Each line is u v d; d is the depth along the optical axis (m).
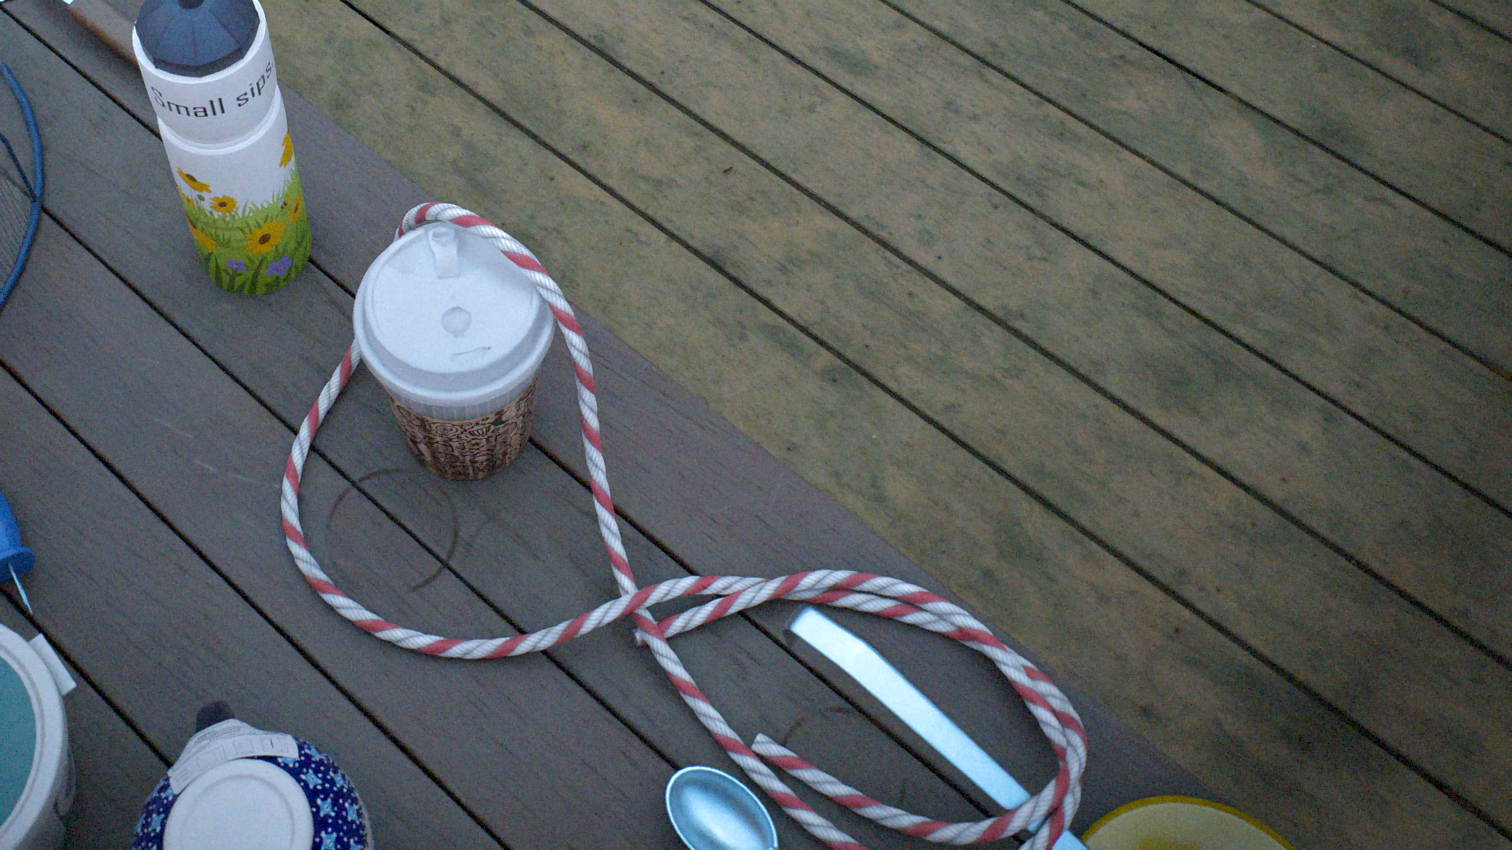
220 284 0.956
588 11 2.198
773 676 0.822
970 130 2.070
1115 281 1.938
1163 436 1.825
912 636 0.831
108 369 0.931
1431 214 1.982
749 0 2.203
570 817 0.785
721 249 1.978
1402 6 2.170
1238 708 1.649
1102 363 1.876
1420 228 1.971
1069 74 2.118
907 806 0.784
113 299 0.957
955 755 0.761
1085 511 1.774
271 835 0.696
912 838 0.776
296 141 1.020
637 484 0.882
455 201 2.027
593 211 2.013
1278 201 1.998
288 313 0.949
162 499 0.884
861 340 1.902
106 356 0.935
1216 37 2.146
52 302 0.957
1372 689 1.658
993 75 2.119
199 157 0.854
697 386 1.872
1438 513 1.763
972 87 2.109
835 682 0.819
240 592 0.859
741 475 0.884
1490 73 2.103
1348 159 2.032
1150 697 1.658
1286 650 1.682
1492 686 1.656
